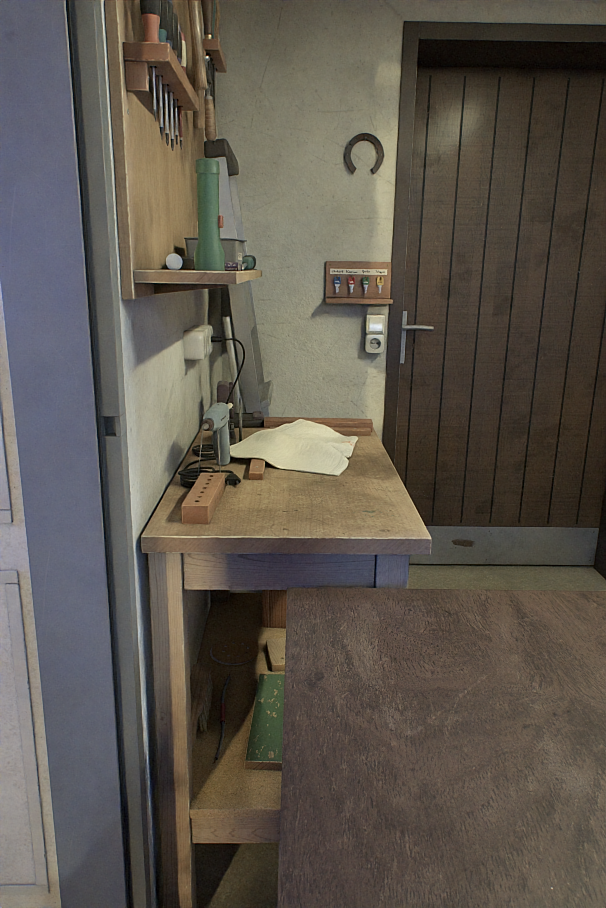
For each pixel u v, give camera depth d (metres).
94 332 0.906
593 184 2.574
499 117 2.505
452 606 1.020
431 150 2.529
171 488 1.309
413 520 1.164
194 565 1.124
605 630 0.961
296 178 2.281
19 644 1.095
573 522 2.944
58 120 0.823
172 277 0.974
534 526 2.945
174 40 1.045
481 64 2.427
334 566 1.130
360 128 2.244
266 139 2.247
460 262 2.640
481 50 2.274
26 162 0.834
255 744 1.386
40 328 0.888
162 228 1.192
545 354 2.744
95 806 1.092
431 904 0.543
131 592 1.018
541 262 2.647
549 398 2.793
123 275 0.968
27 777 1.163
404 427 2.813
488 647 0.911
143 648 1.155
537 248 2.632
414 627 0.958
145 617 1.168
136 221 0.992
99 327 0.904
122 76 0.906
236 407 2.026
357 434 1.745
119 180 0.935
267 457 1.464
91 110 0.834
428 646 0.910
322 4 2.146
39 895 1.237
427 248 2.623
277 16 2.152
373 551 1.092
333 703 0.788
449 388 2.773
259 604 2.000
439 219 2.595
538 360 2.750
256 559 1.124
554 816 0.632
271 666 1.671
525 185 2.570
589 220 2.609
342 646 0.906
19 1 0.789
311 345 2.432
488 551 2.971
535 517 2.934
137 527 1.097
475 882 0.563
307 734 0.735
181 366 1.526
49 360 0.899
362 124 2.241
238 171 2.180
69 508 0.956
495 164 2.547
